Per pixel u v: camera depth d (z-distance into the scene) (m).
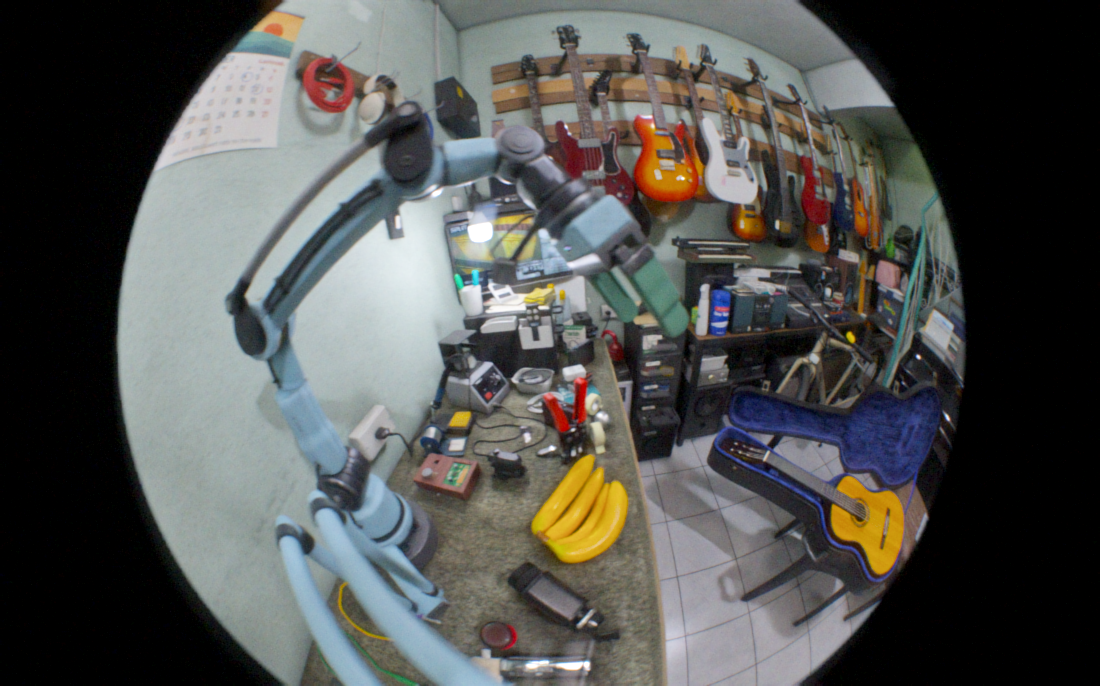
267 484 0.214
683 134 0.919
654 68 0.860
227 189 0.134
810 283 1.110
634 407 1.423
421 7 0.385
